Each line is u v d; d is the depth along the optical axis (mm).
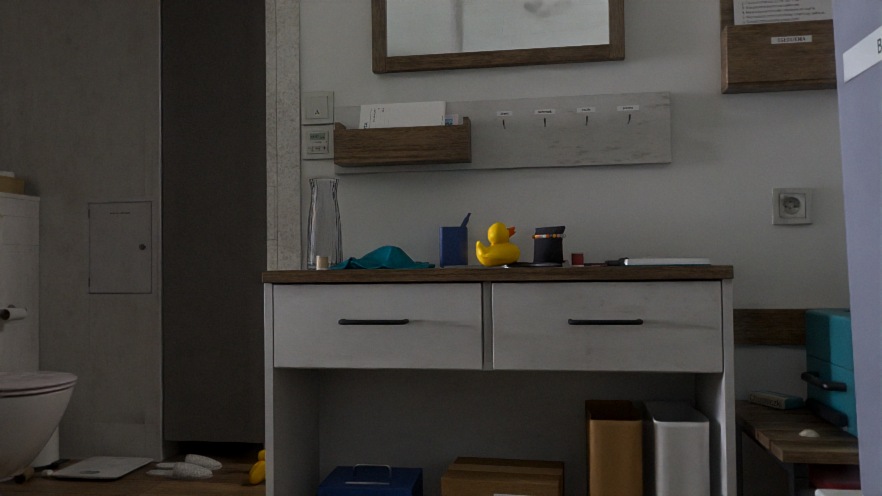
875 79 294
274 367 1538
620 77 1751
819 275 1672
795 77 1630
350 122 1836
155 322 3218
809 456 1206
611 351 1422
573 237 1761
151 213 3230
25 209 3227
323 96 1851
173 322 3212
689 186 1721
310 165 1868
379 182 1839
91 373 3261
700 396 1622
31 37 3341
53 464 3075
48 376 2677
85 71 3295
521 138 1768
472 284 1467
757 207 1696
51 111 3318
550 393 1733
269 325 1533
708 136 1716
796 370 1676
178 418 3200
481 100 1785
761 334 1677
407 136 1740
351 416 1808
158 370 3211
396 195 1831
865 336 313
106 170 3269
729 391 1387
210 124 3203
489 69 1800
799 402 1545
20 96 3344
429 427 1777
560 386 1730
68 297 3286
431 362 1477
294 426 1650
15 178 3213
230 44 3195
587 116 1702
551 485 1482
